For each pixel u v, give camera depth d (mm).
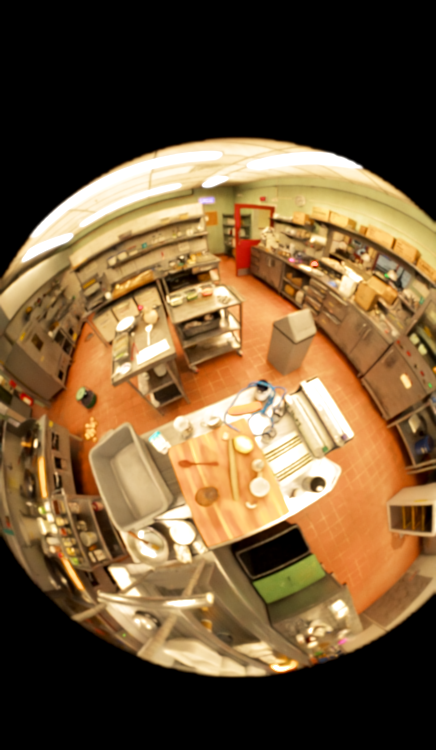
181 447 812
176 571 535
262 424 902
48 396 1856
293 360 1856
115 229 1024
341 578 1001
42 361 1402
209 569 519
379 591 650
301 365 2196
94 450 672
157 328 1360
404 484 1423
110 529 1152
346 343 1992
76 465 1595
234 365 2196
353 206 614
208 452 802
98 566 600
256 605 525
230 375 2133
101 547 851
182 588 370
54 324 1828
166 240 1761
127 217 1612
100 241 1050
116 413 1934
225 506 695
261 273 2935
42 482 720
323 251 1844
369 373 1770
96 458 688
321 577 696
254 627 283
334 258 3147
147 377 1458
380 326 1380
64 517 674
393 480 1480
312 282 1942
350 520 1354
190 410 1941
